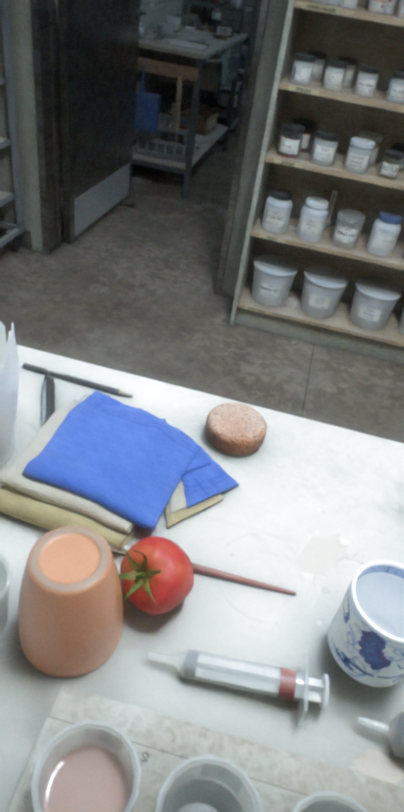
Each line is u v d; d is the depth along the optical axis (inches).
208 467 24.72
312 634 19.45
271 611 19.92
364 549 22.60
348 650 17.31
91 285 108.32
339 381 94.27
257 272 99.06
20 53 94.86
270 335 102.76
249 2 218.85
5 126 102.79
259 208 96.17
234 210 101.72
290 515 23.47
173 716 16.80
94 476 21.81
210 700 17.30
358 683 18.32
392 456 27.20
